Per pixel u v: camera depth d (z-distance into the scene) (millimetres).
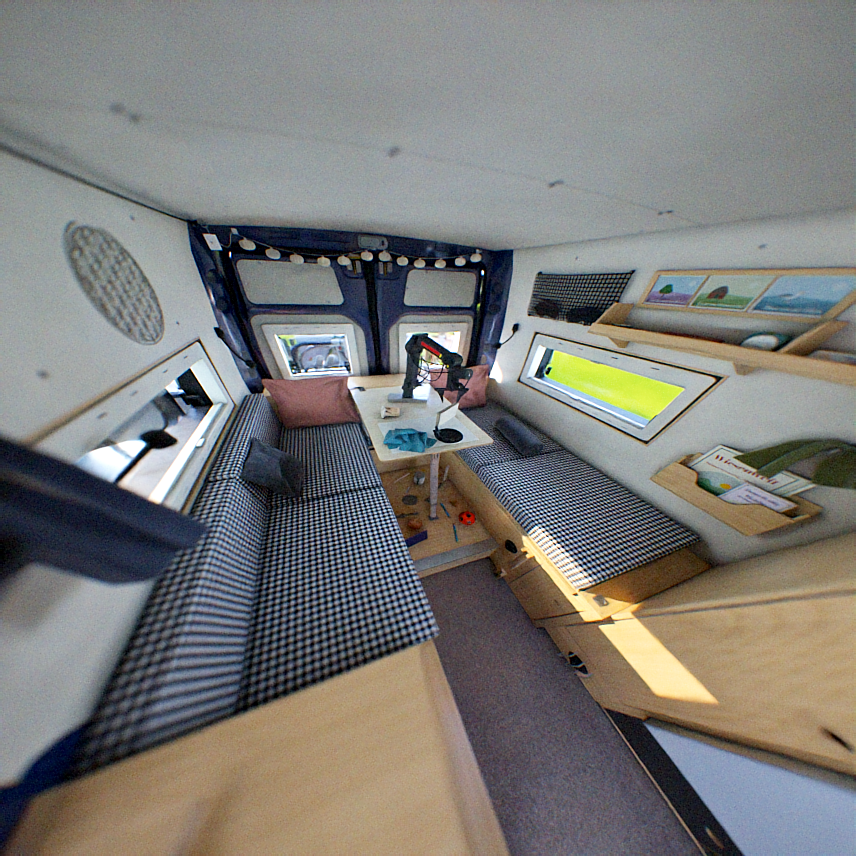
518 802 780
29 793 299
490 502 1297
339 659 613
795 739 475
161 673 412
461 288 1591
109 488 341
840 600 389
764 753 519
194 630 484
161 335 721
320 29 214
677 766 686
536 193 580
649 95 276
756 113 293
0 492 257
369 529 930
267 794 306
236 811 296
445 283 1539
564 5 191
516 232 968
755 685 510
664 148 374
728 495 834
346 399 1526
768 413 732
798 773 460
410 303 1568
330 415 1506
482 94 285
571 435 1412
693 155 387
